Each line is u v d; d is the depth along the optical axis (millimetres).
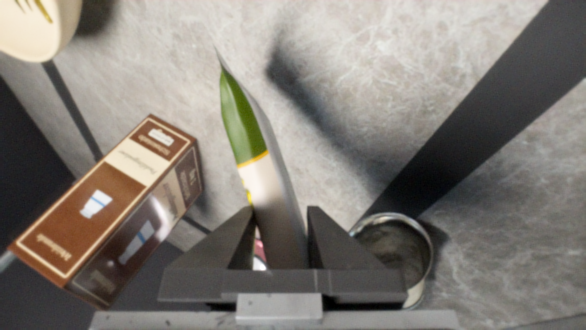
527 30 166
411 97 227
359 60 226
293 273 99
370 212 348
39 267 319
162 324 94
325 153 315
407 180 286
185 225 733
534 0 156
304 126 302
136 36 328
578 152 197
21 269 848
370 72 228
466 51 188
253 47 264
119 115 485
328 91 259
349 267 105
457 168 250
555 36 162
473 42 182
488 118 210
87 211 353
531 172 222
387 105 241
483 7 168
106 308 414
